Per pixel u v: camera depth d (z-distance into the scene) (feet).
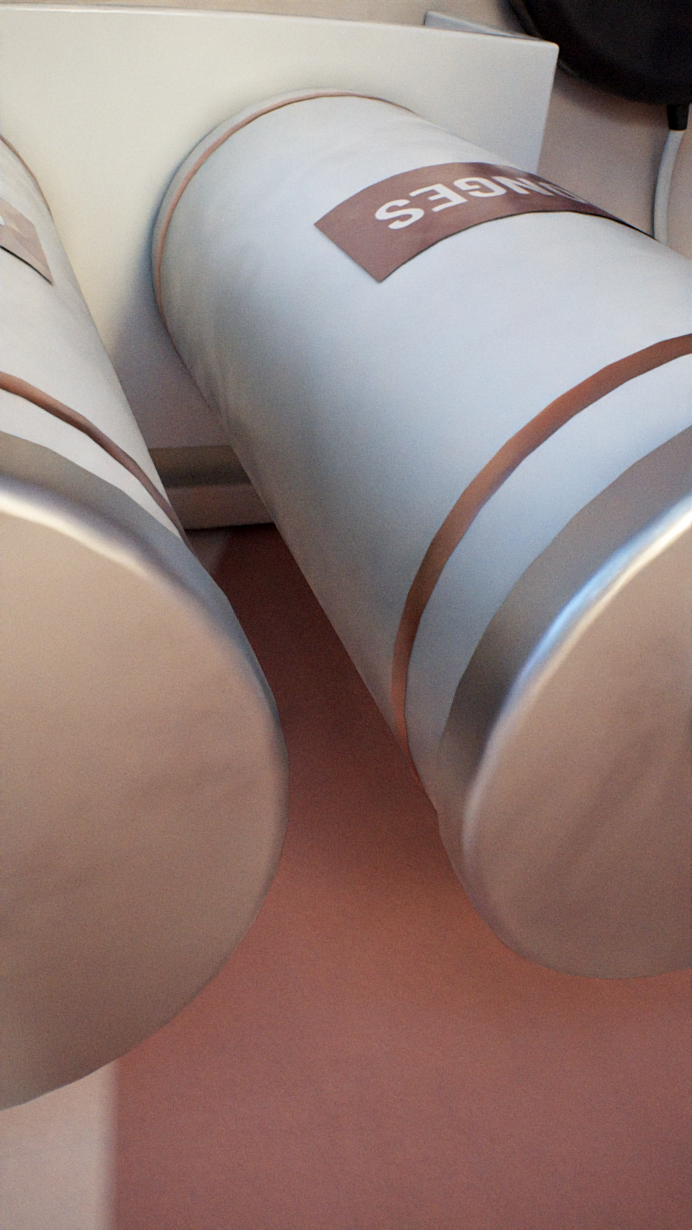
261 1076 0.642
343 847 0.809
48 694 0.338
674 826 0.478
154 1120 0.609
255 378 0.701
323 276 0.659
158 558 0.336
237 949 0.721
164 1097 0.622
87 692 0.343
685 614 0.412
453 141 0.781
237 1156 0.596
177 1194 0.572
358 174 0.723
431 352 0.545
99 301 0.996
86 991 0.420
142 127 0.921
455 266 0.582
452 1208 0.582
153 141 0.931
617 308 0.502
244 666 0.365
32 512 0.309
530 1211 0.584
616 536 0.400
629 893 0.500
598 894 0.494
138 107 0.910
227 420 0.787
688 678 0.429
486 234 0.598
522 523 0.448
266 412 0.682
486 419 0.491
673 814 0.473
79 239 0.958
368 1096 0.639
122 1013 0.438
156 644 0.345
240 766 0.384
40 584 0.319
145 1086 0.627
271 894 0.764
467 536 0.472
